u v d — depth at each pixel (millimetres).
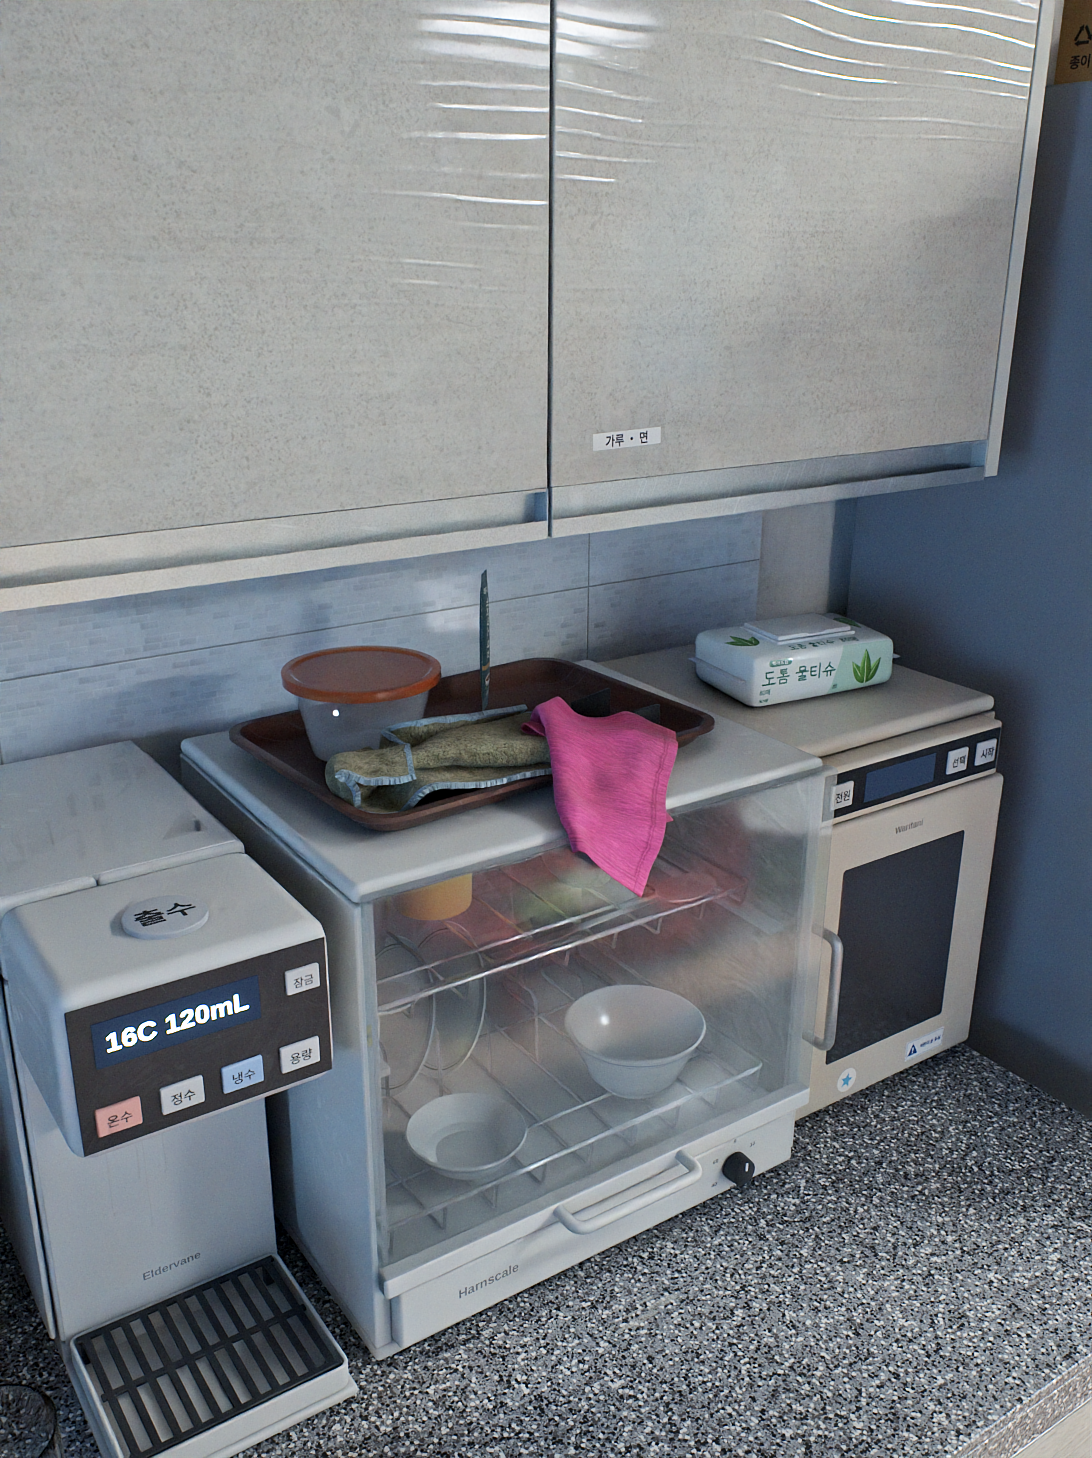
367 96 781
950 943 1291
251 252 770
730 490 1053
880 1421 935
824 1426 931
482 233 849
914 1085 1312
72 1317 956
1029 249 1269
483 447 896
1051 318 1263
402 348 841
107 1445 890
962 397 1153
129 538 794
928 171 1052
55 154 697
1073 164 1215
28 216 699
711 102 918
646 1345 999
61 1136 908
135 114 713
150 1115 780
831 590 1595
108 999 745
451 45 801
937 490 1415
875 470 1140
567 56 847
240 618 1166
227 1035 794
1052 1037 1426
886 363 1089
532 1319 1022
